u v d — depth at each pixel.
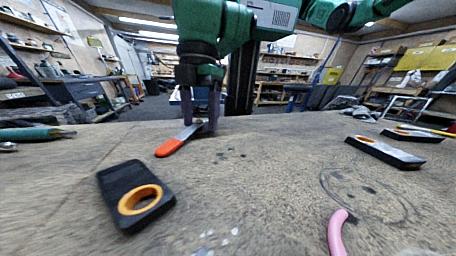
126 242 0.092
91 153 0.187
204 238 0.096
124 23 3.980
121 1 2.726
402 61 3.223
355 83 4.405
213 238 0.096
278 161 0.188
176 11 0.167
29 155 0.177
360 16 0.342
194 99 1.291
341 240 0.093
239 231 0.101
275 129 0.303
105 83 3.095
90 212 0.110
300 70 4.105
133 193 0.113
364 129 0.328
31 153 0.181
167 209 0.112
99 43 2.405
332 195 0.136
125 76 3.317
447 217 0.119
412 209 0.125
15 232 0.094
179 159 0.183
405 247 0.096
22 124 1.016
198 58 0.192
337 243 0.090
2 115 0.592
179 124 0.308
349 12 0.354
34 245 0.088
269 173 0.164
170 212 0.113
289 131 0.295
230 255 0.087
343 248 0.088
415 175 0.172
